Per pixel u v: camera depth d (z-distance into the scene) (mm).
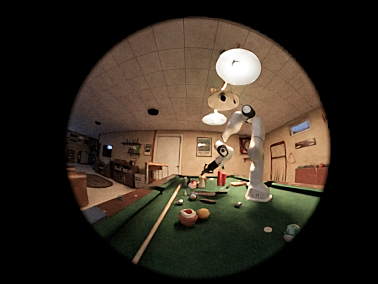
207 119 1264
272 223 157
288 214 156
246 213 301
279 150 2066
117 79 657
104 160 2645
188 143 3082
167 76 925
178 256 91
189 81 1071
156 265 53
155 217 266
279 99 976
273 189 524
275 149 2275
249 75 412
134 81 844
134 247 79
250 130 2769
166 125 2764
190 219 243
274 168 2236
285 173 1655
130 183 2190
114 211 152
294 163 1363
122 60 412
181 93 1355
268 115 1628
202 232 206
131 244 84
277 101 1051
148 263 52
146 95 1270
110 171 2304
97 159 2364
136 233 132
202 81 1068
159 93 1289
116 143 2889
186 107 1813
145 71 730
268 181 716
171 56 587
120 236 90
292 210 164
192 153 3031
